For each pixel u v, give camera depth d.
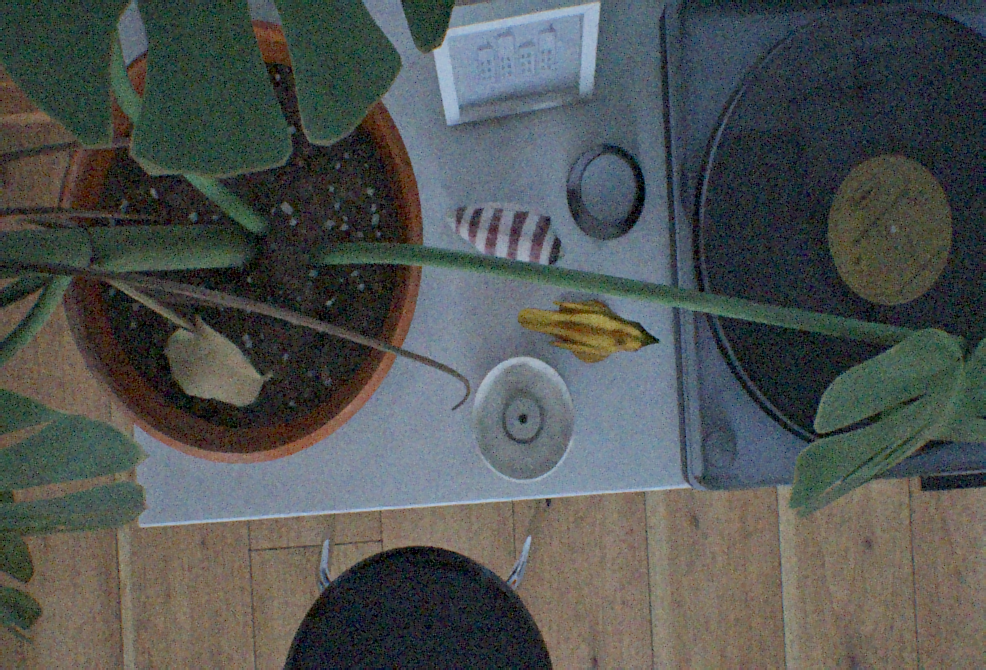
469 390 0.898
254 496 1.126
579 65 1.069
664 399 1.126
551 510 1.896
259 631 1.896
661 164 1.126
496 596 1.405
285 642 1.896
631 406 1.126
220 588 1.896
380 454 1.126
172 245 0.837
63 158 1.896
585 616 1.896
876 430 0.692
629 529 1.896
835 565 1.896
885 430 0.694
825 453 0.698
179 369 0.811
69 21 0.381
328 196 0.939
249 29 0.429
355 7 0.468
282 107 0.935
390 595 1.401
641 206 1.113
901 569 1.896
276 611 1.896
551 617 1.896
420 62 1.126
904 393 0.667
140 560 1.896
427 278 1.126
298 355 0.938
